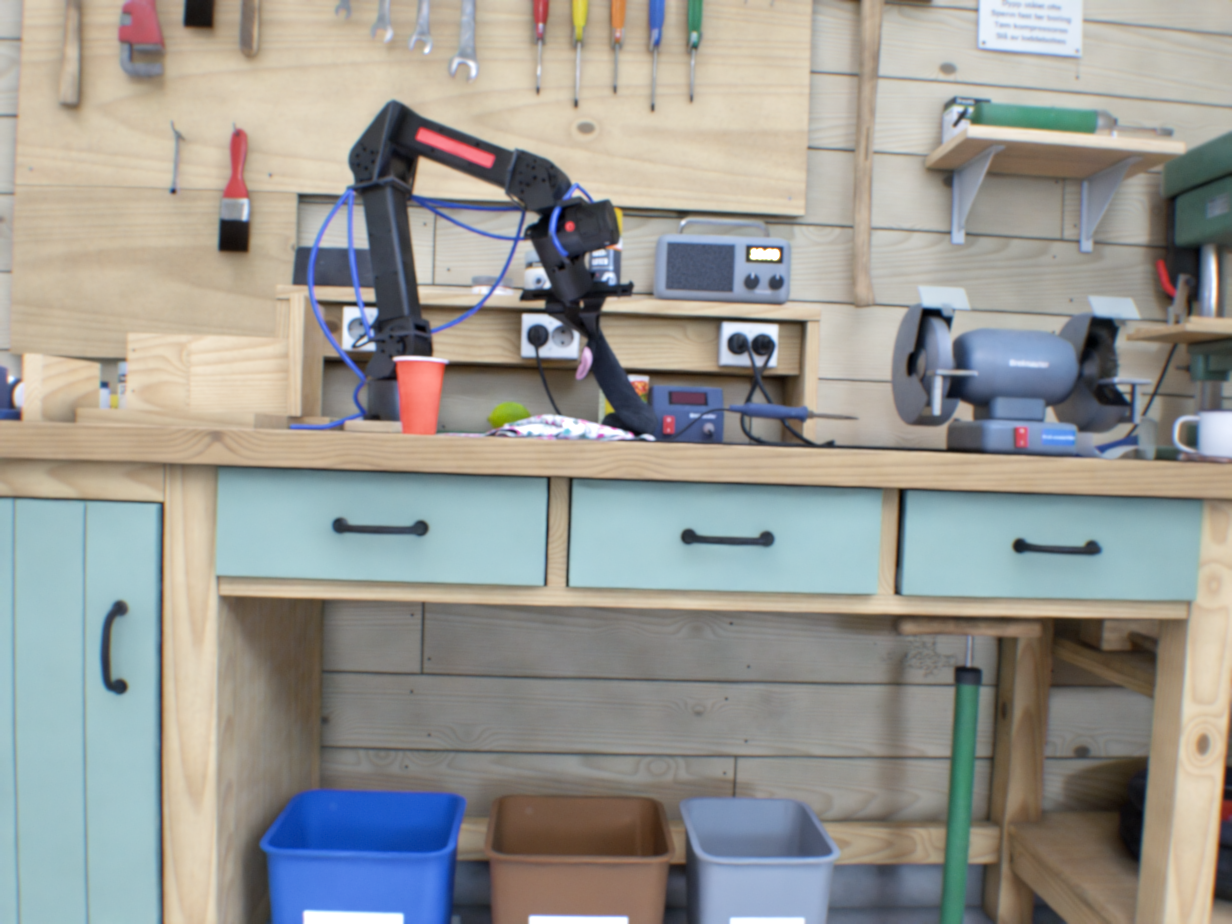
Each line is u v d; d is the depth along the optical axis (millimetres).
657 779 1842
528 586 1241
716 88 1769
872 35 1742
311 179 1737
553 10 1748
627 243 1801
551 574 1242
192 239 1730
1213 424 1368
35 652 1191
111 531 1190
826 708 1854
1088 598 1262
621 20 1730
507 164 1289
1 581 1185
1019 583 1255
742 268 1694
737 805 1552
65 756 1198
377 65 1735
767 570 1237
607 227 1251
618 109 1761
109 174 1717
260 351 1428
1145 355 1861
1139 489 1233
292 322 1412
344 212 1772
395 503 1210
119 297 1727
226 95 1723
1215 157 1631
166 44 1714
